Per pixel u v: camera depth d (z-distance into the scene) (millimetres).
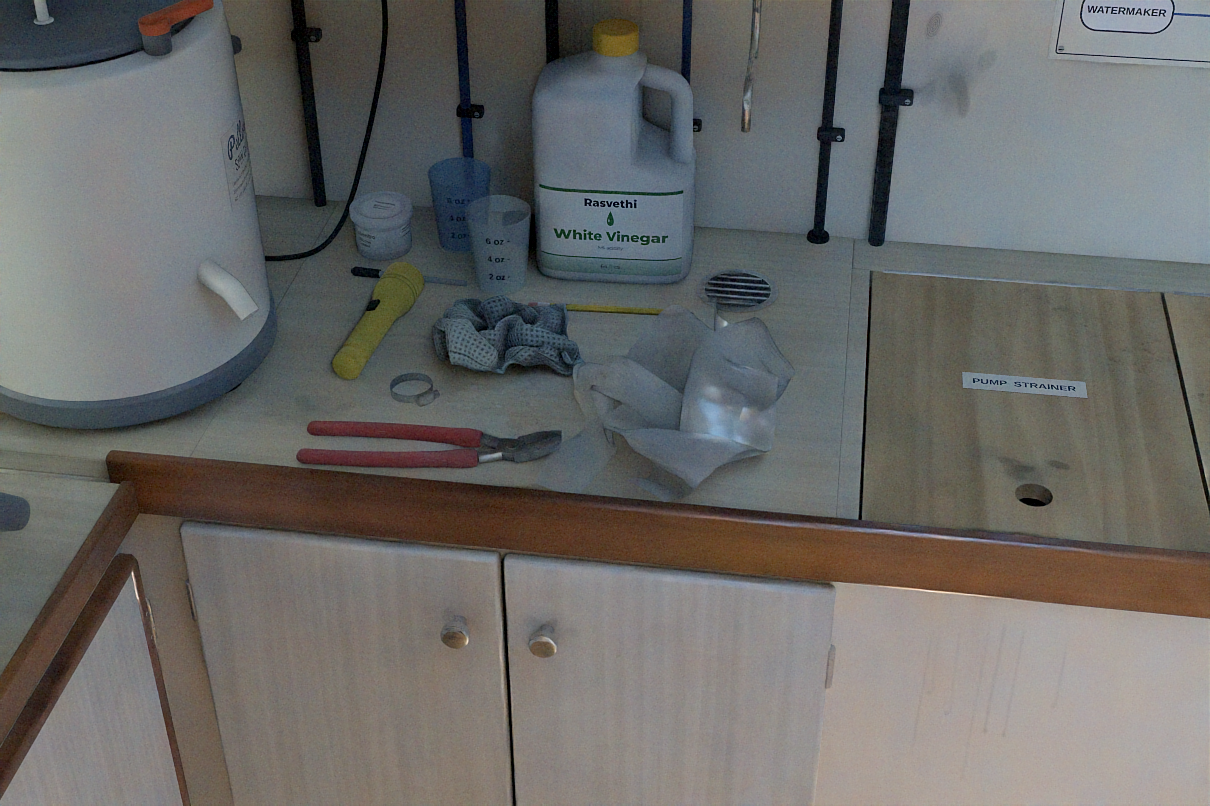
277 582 1591
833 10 1726
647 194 1739
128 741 1584
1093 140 1780
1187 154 1773
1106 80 1740
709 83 1811
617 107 1689
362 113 1897
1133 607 1451
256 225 1626
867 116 1804
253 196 1614
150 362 1551
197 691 1725
